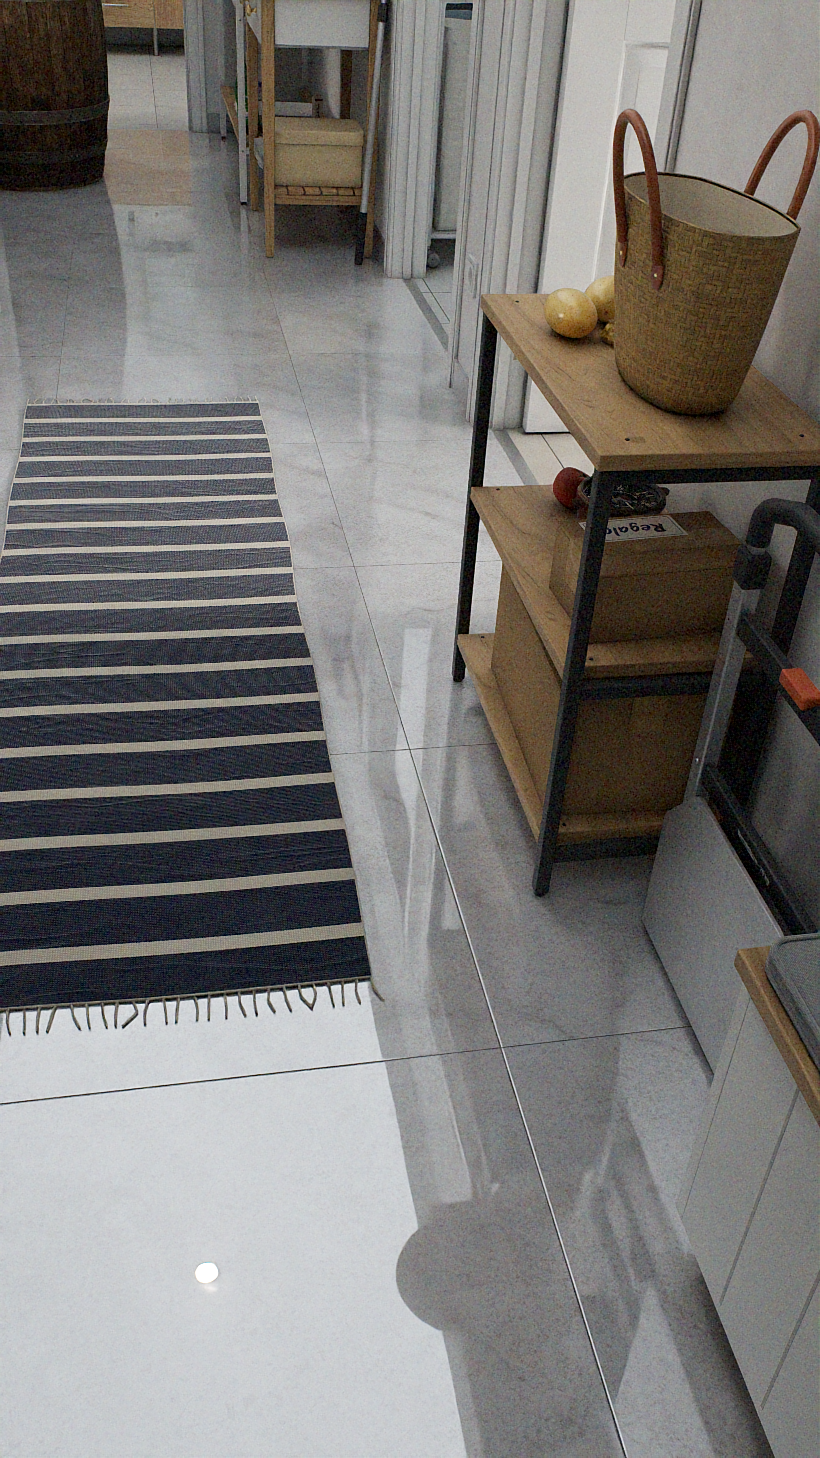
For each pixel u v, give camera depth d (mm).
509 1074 1498
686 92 1797
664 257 1372
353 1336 1228
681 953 1575
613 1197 1370
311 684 2138
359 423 3091
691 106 1785
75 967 1591
